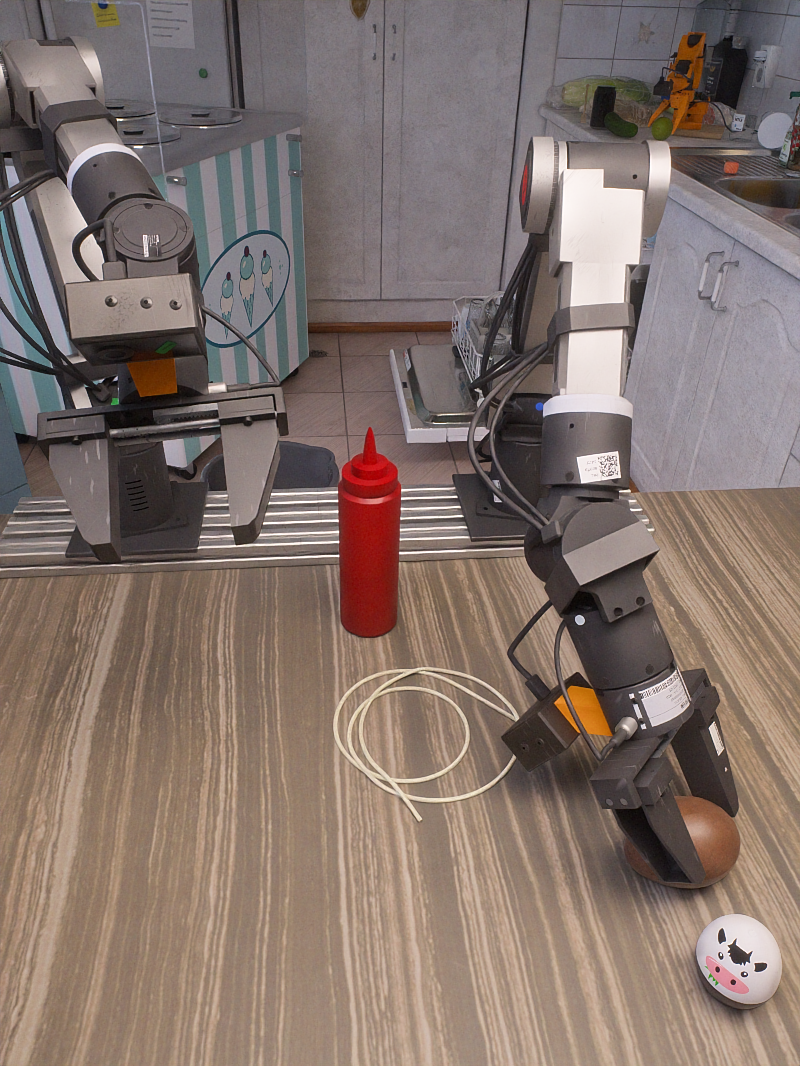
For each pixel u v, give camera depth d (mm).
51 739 651
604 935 530
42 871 557
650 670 510
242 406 493
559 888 556
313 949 518
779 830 599
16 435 2577
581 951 521
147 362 468
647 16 2797
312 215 3136
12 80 630
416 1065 464
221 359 2421
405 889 553
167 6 2661
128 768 630
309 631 765
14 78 623
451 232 3223
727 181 1920
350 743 651
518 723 580
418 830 591
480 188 3137
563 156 533
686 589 831
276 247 2609
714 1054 473
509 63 2900
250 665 726
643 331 2136
